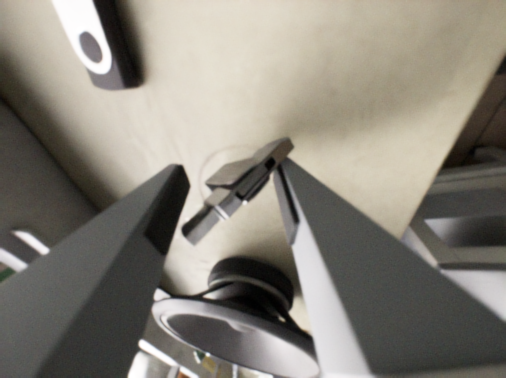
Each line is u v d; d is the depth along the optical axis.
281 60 0.060
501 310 0.317
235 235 0.124
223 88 0.069
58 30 0.071
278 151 0.061
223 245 0.135
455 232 0.436
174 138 0.088
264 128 0.075
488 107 0.471
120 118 0.089
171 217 0.053
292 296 0.131
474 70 0.051
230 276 0.125
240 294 0.134
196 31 0.060
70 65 0.078
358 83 0.058
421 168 0.069
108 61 0.062
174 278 0.198
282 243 0.117
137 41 0.066
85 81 0.081
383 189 0.078
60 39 0.073
